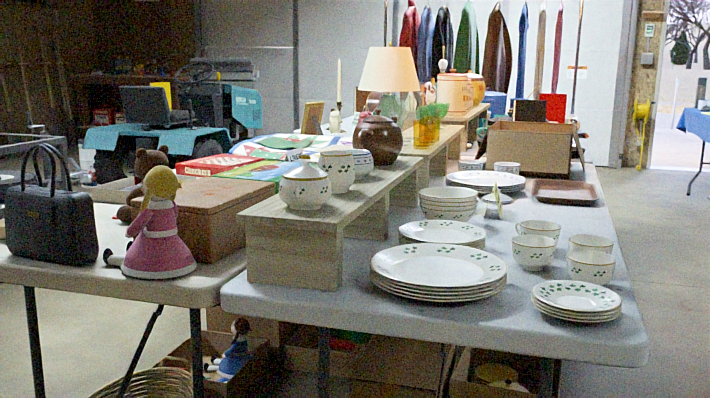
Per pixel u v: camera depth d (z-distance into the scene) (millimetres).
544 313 1136
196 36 8065
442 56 4768
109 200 1908
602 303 1108
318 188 1241
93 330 2808
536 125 2708
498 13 4699
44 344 2669
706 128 4798
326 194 1257
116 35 8549
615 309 1074
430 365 2016
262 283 1264
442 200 1628
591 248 1338
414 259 1316
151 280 1273
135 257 1283
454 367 2311
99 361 2530
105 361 2531
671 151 8298
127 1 8400
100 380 2385
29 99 7461
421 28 4733
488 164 2406
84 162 5614
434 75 4783
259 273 1262
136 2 8366
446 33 4875
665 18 6669
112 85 8724
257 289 1232
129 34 8491
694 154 8070
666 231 4511
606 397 2313
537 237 1408
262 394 2303
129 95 5024
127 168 5447
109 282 1288
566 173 2320
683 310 3113
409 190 1889
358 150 1624
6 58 7282
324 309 1163
